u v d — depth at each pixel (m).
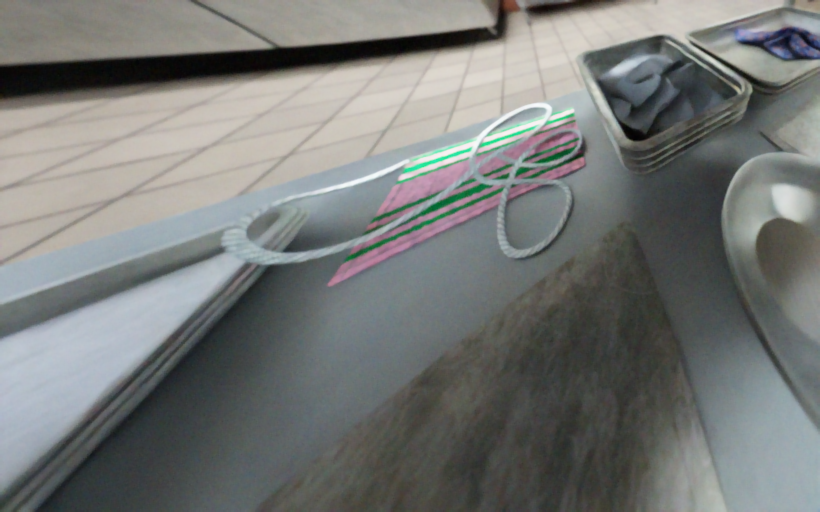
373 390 0.216
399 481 0.185
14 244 0.591
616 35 1.444
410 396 0.208
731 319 0.228
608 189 0.335
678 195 0.326
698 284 0.247
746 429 0.190
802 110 0.469
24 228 0.613
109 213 0.621
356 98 0.917
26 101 0.934
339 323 0.248
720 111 0.333
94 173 0.706
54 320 0.271
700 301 0.237
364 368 0.225
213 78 1.033
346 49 1.258
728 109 0.337
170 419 0.227
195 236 0.292
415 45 1.312
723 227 0.213
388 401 0.208
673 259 0.265
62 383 0.240
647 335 0.217
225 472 0.205
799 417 0.194
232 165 0.697
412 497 0.181
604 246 0.272
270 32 0.950
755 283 0.225
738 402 0.197
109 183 0.680
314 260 0.291
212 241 0.295
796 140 0.401
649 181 0.344
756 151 0.389
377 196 0.344
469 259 0.274
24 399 0.238
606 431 0.186
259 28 0.937
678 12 1.843
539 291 0.244
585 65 0.422
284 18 0.944
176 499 0.203
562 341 0.217
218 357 0.246
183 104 0.908
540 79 1.016
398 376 0.219
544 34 1.464
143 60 1.139
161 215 0.606
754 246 0.258
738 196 0.270
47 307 0.274
